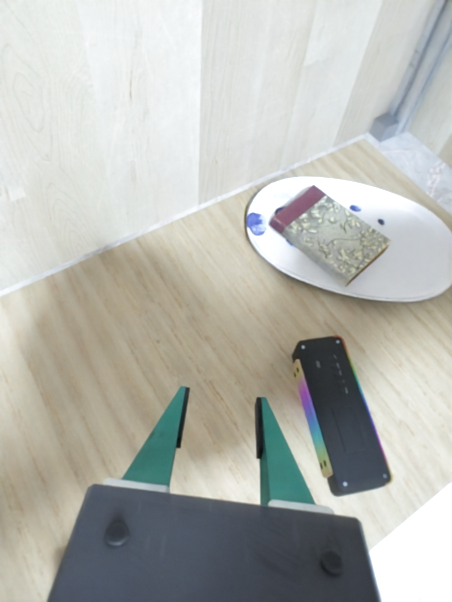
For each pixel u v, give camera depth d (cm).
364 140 90.2
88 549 10.9
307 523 12.3
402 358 65.3
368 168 86.0
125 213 69.8
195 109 61.6
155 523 11.7
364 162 86.8
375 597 10.8
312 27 62.0
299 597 10.6
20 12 41.0
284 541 11.8
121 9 45.8
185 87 57.8
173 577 10.6
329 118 80.8
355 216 74.6
